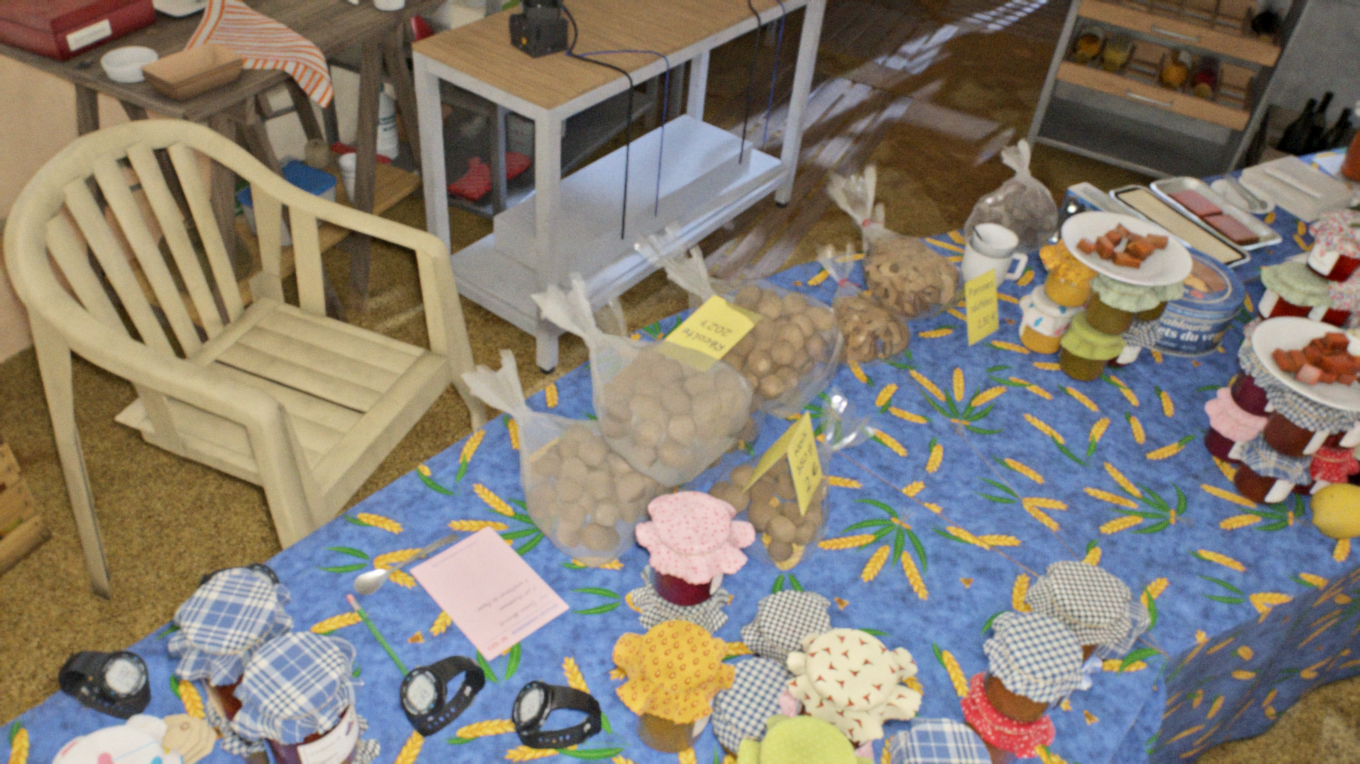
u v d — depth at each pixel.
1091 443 1.382
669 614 1.019
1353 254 1.374
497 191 2.793
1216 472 1.360
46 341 1.534
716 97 3.809
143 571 1.993
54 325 1.508
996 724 0.949
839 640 0.810
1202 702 1.343
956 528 1.242
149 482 2.166
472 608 1.092
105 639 1.871
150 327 1.754
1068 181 3.567
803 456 1.154
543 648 1.063
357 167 2.488
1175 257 1.418
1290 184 1.946
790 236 3.130
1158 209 1.826
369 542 1.147
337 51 2.136
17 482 1.912
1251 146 3.532
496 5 2.455
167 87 1.849
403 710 0.995
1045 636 0.915
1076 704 1.067
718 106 3.761
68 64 1.963
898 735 0.857
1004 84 4.156
